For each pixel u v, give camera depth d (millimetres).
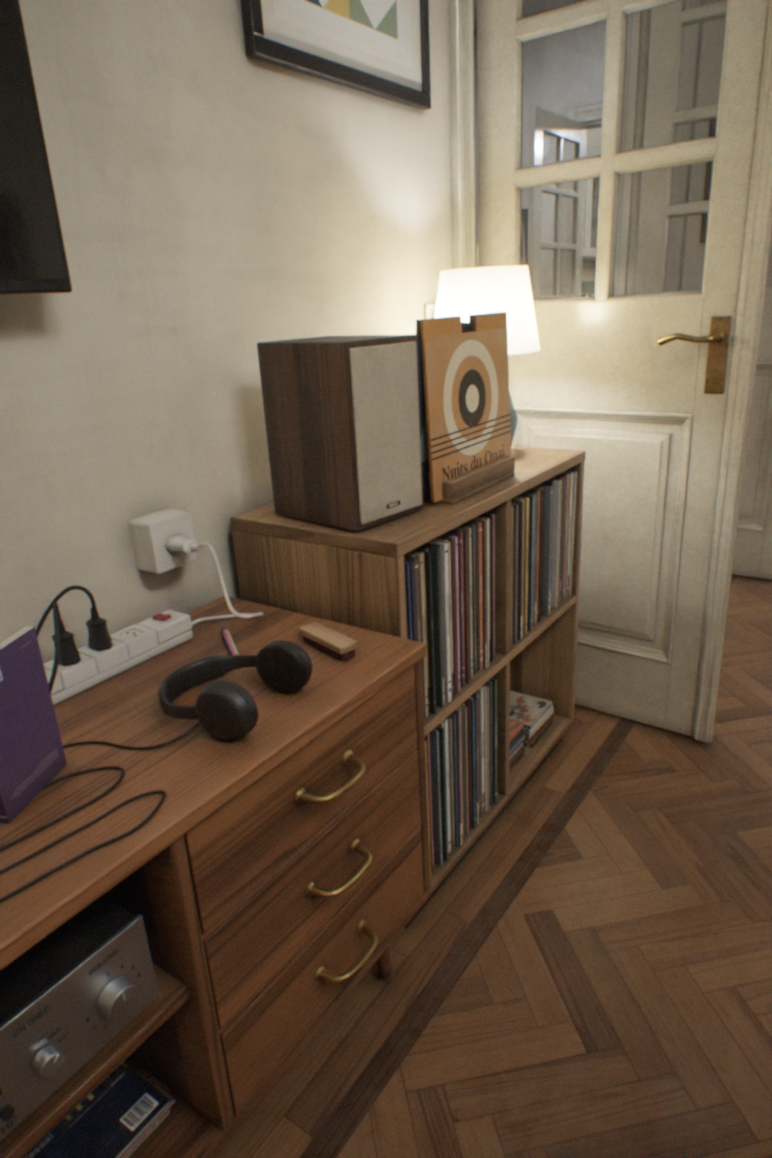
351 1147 1096
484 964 1385
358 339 1170
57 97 1013
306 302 1474
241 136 1278
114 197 1105
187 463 1295
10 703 788
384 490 1243
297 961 1013
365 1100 1160
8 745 786
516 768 1818
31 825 784
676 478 1858
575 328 1879
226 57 1227
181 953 849
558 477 1741
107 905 818
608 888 1546
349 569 1242
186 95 1177
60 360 1076
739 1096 1137
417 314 1795
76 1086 757
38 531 1091
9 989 721
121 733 947
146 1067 1018
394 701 1113
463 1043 1241
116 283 1130
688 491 1838
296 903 989
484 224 1935
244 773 855
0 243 907
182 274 1224
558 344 1918
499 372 1502
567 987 1331
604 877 1575
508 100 1804
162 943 868
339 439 1186
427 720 1363
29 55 975
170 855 791
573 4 1666
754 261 1596
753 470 2989
